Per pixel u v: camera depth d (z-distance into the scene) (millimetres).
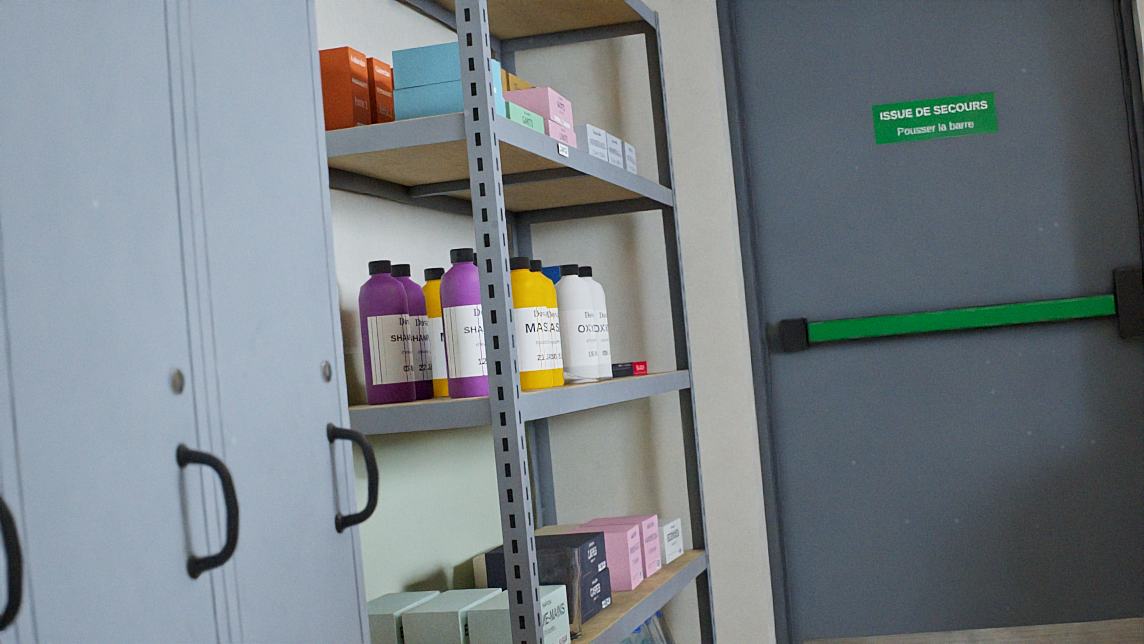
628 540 3154
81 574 1085
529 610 2308
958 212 3810
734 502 3768
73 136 1129
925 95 3830
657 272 3816
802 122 3906
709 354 3784
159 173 1251
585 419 3860
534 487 3836
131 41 1223
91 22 1165
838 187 3884
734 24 3926
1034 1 3762
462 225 3493
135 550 1160
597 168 2983
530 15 3597
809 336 3841
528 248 3826
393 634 2448
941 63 3820
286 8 1523
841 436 3881
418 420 2354
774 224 3923
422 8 3299
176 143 1283
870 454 3863
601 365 3187
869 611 3862
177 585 1215
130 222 1200
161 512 1203
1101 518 3722
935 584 3822
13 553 937
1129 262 3707
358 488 2778
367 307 2538
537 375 2744
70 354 1100
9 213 1041
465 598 2546
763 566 3763
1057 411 3750
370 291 2538
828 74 3890
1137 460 3701
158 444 1210
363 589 1574
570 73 3871
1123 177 3710
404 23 3243
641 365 3453
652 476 3818
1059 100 3748
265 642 1352
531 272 2879
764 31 3929
